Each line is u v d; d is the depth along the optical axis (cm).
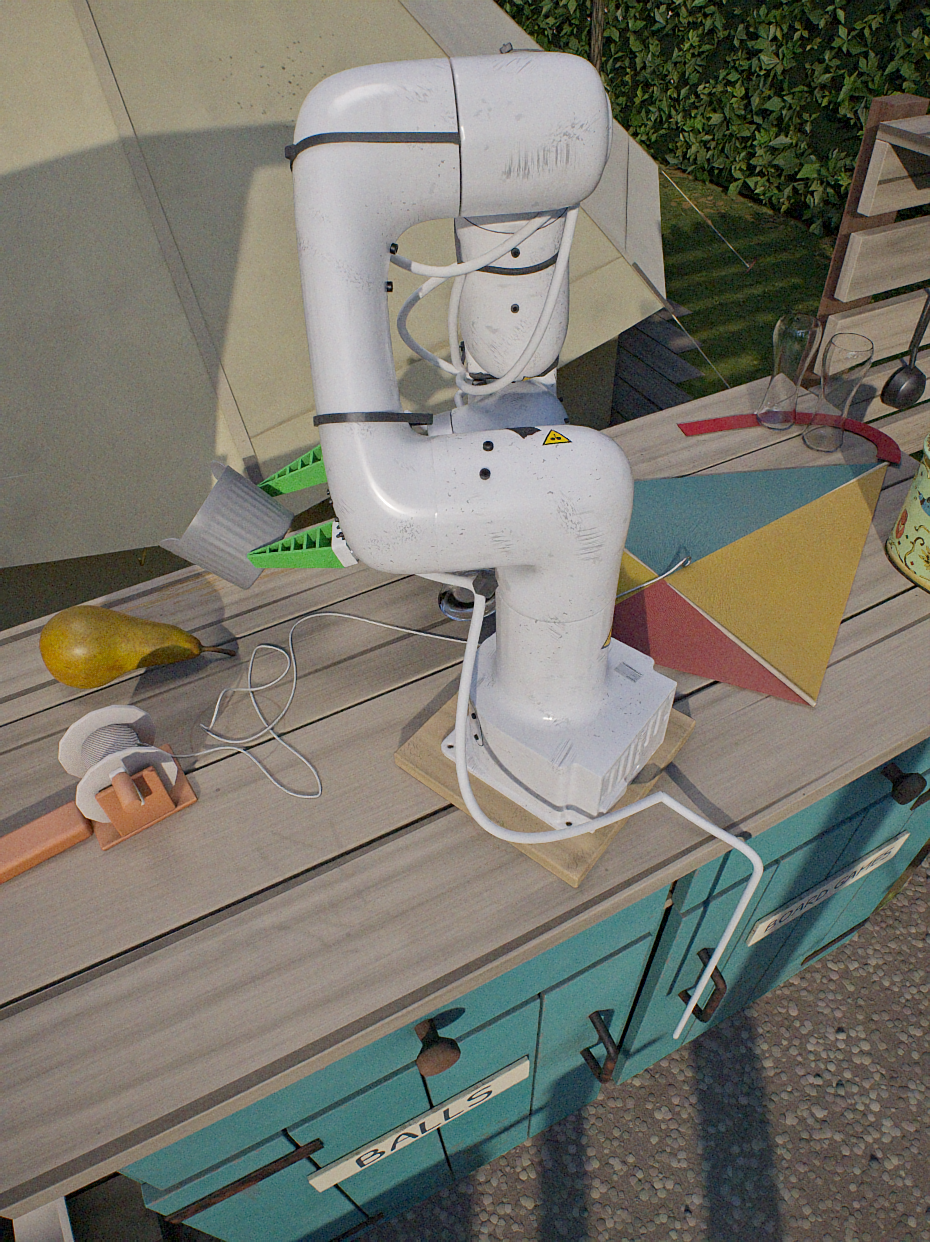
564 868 56.5
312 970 53.6
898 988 134.8
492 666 59.9
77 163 155.8
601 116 40.2
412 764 63.3
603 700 57.3
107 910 57.1
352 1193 86.2
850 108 343.0
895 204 94.6
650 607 75.7
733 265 352.3
